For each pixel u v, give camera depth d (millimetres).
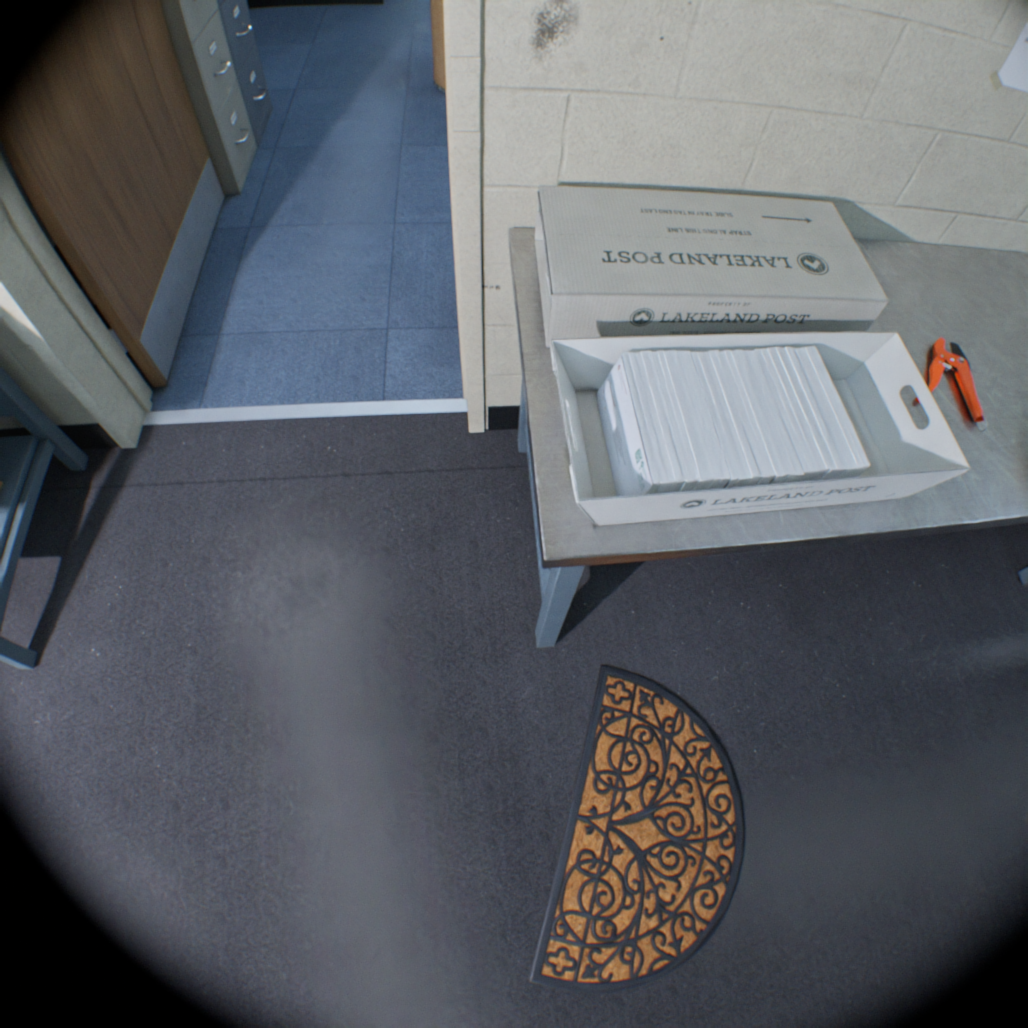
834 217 1175
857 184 1247
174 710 1365
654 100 1043
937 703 1584
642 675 1552
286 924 1158
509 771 1394
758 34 950
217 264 2182
